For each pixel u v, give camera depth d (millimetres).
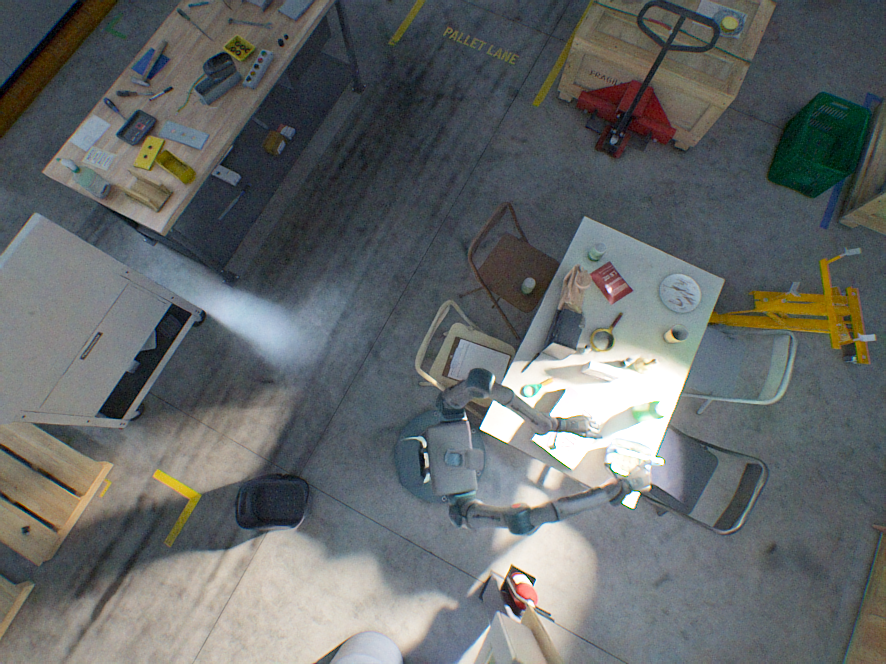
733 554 2814
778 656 2680
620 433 2275
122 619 2761
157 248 3337
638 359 2353
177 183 2474
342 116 3586
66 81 3696
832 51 3688
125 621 2758
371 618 2750
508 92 3623
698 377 2620
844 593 2755
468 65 3688
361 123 3569
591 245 2513
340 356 3133
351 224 3365
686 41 3004
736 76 2935
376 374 3101
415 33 3770
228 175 3192
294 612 2762
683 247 3296
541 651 1520
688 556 2814
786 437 2976
